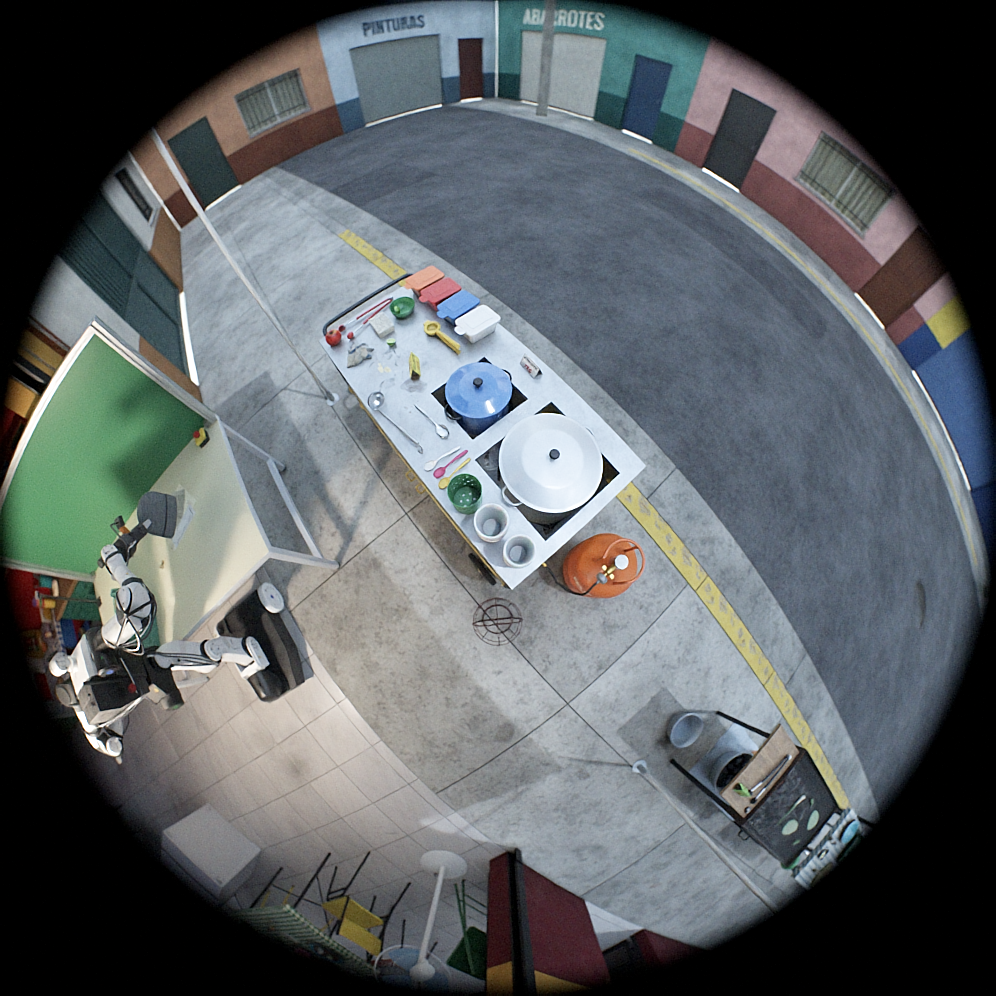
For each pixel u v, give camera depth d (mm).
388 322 1295
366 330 1332
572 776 1590
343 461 2123
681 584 1918
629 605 1890
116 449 928
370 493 2066
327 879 1221
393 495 2066
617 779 1570
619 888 1242
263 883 1089
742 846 1250
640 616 1870
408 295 1388
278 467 2031
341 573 1930
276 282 2685
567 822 1481
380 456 2132
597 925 1095
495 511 977
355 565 1945
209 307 2668
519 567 920
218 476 1278
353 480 2088
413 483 2084
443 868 1304
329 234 2897
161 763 1353
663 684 1747
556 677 1779
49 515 660
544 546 1091
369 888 1230
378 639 1829
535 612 1884
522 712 1720
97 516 980
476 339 1282
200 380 2361
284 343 2423
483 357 1283
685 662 1780
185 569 1152
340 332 1334
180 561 1161
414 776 1583
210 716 1583
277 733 1608
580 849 1400
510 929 711
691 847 1323
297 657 1711
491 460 1519
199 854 790
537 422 1132
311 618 1847
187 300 2769
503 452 1111
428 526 2014
